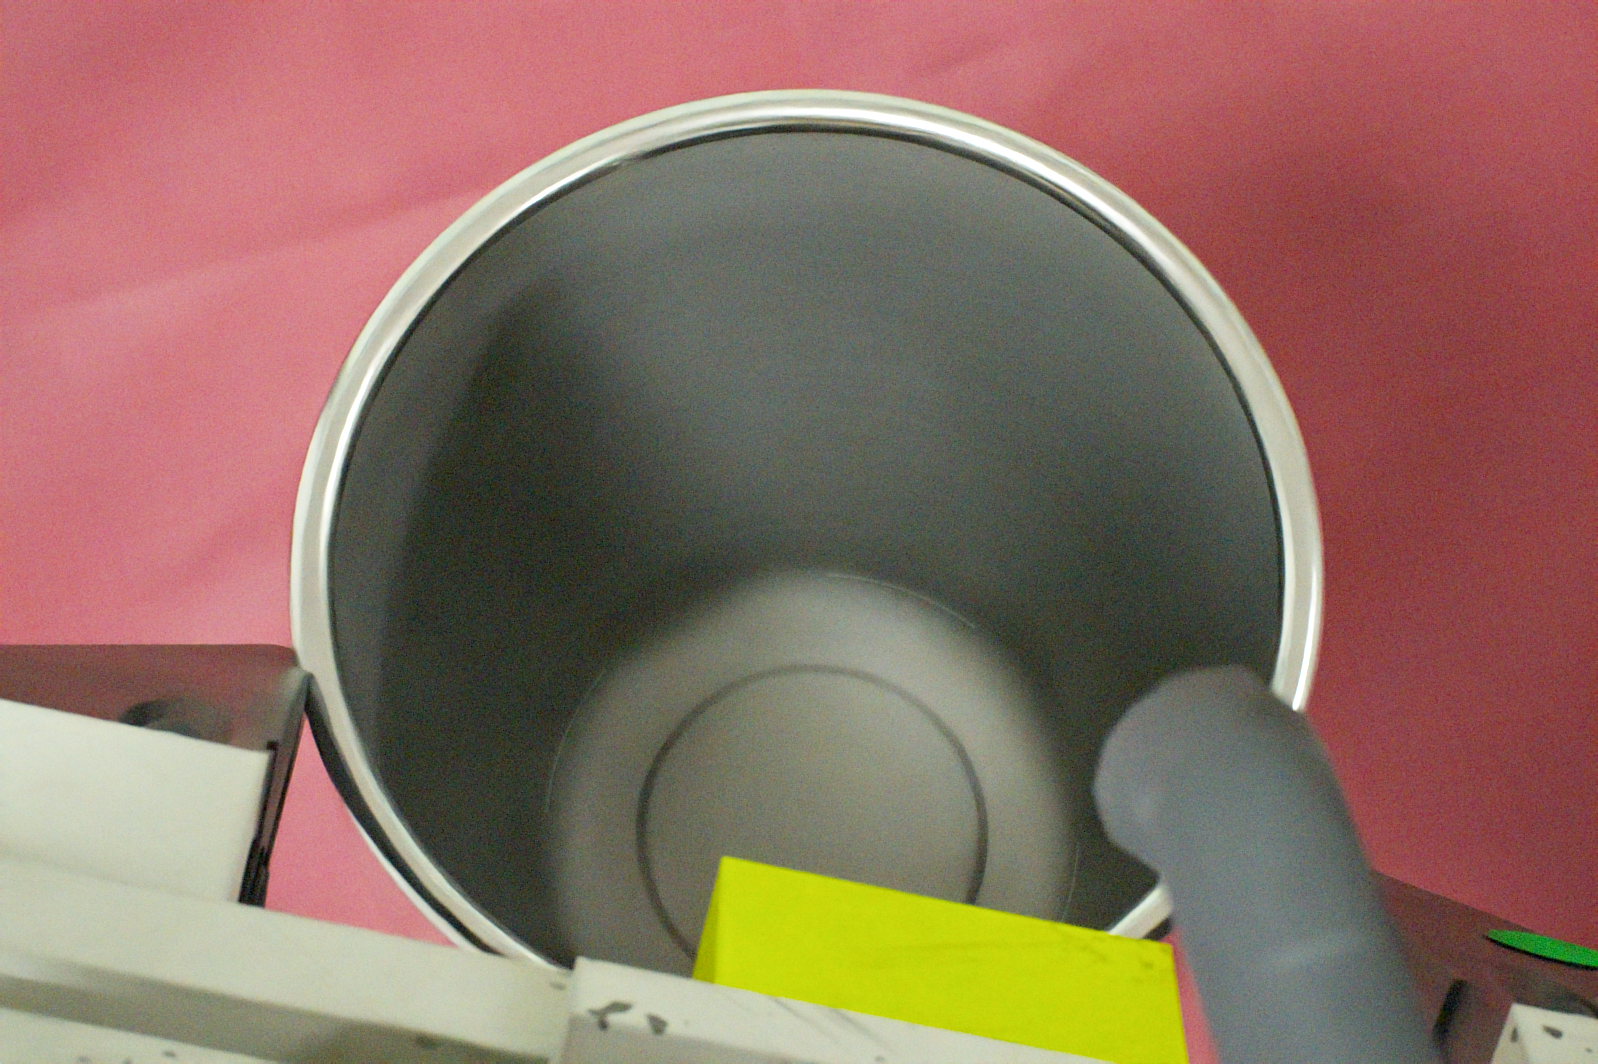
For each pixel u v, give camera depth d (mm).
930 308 367
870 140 324
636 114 557
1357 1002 115
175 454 544
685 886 396
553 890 394
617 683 402
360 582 352
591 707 400
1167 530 370
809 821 398
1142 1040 223
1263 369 313
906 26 561
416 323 316
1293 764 124
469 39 562
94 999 225
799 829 397
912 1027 219
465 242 317
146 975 224
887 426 387
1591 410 541
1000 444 383
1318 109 555
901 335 373
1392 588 534
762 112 321
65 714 251
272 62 561
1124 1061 220
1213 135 554
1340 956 117
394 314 315
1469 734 528
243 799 246
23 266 553
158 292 551
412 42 562
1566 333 544
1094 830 393
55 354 549
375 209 554
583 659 398
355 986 228
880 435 388
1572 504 537
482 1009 229
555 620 393
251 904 273
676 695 403
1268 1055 115
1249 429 325
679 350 374
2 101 560
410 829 303
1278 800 122
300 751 531
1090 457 375
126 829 240
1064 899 393
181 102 560
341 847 527
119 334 549
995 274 354
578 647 397
